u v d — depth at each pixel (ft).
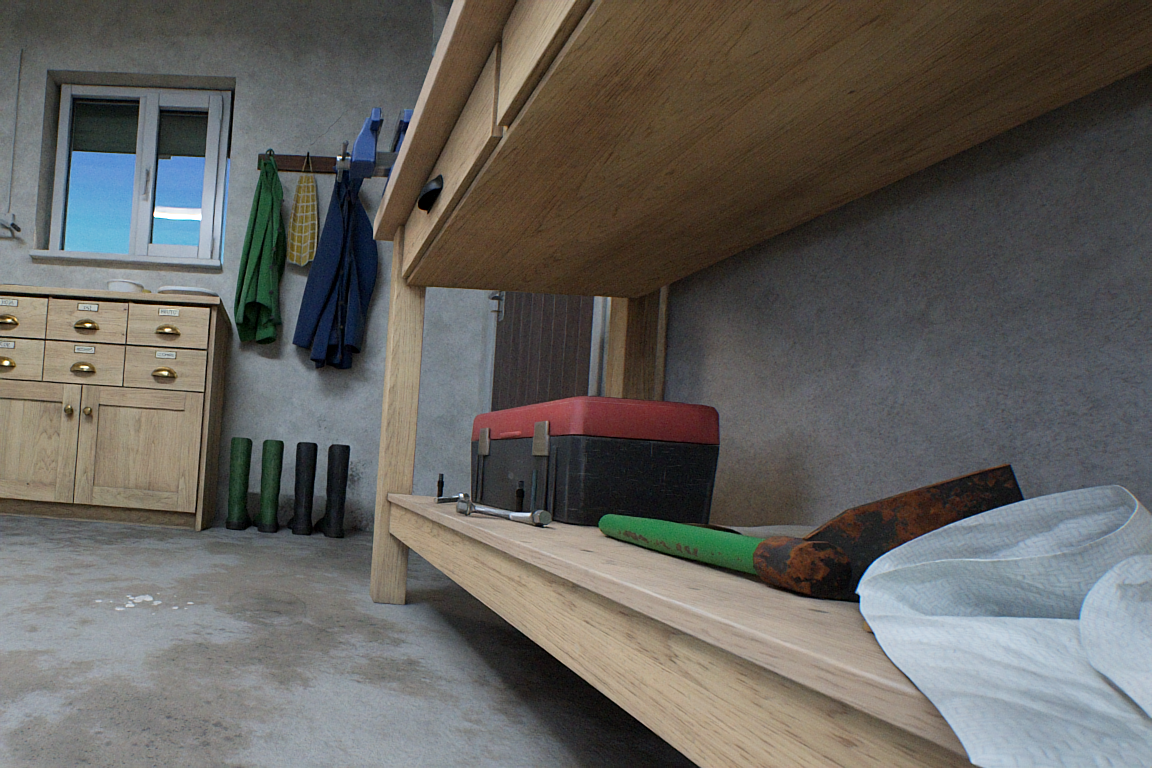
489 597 2.132
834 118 2.043
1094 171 2.026
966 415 2.355
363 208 8.370
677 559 1.697
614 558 1.621
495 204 2.889
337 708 2.415
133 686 2.488
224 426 8.806
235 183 8.865
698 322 3.974
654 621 1.189
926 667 0.715
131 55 8.980
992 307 2.294
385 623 3.747
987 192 2.339
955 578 1.045
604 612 1.373
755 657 0.901
